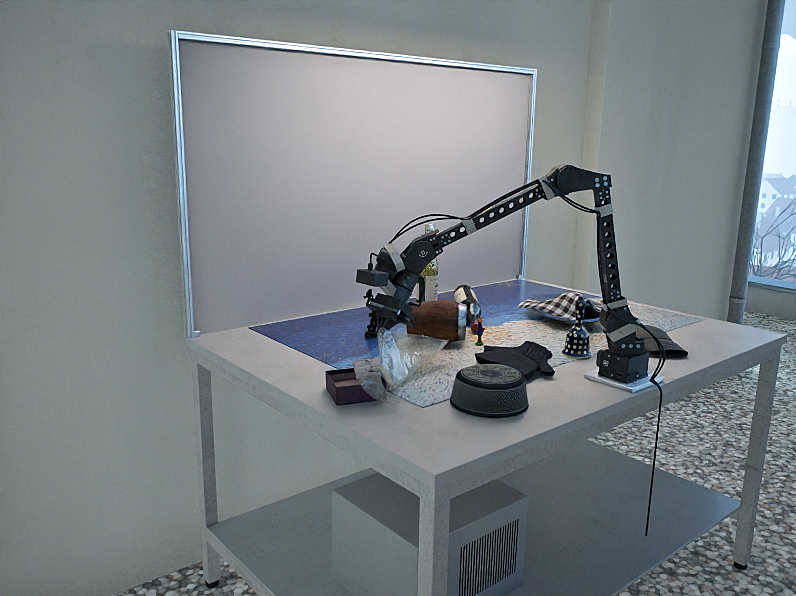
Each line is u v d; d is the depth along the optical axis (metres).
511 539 1.935
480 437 1.486
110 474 2.217
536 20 3.029
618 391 1.767
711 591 2.368
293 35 2.326
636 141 3.510
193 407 2.354
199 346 2.095
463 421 1.567
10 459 2.021
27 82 1.868
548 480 2.624
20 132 1.880
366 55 2.377
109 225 2.071
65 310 2.038
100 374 2.137
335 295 2.509
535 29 3.036
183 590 2.329
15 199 1.903
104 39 1.966
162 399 2.279
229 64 2.095
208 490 2.263
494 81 2.817
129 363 2.188
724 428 3.700
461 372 1.665
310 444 2.695
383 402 1.670
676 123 3.707
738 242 4.284
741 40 3.963
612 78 3.293
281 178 2.280
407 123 2.571
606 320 1.788
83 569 2.221
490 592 1.918
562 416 1.604
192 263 2.138
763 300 6.113
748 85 4.110
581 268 3.501
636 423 3.746
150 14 2.031
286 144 2.268
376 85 2.451
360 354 2.019
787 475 3.194
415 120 2.593
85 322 2.080
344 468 2.827
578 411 1.634
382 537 1.803
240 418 2.477
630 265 3.688
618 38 3.264
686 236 3.992
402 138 2.570
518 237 3.092
